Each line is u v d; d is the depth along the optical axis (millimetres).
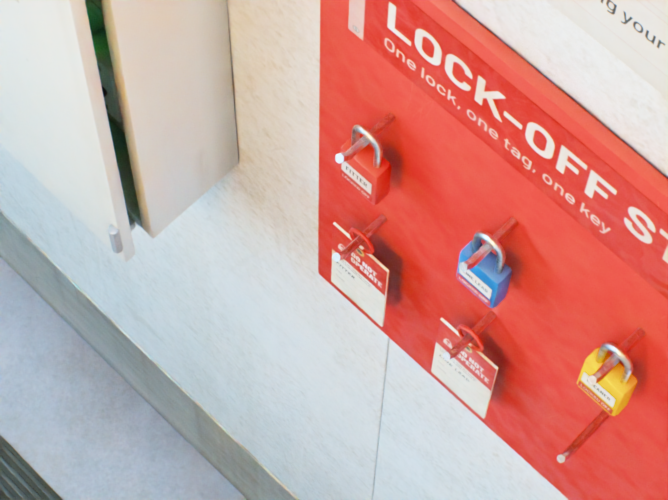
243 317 1959
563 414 1398
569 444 1432
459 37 1098
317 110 1392
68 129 1405
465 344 1351
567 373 1334
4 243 2682
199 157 1532
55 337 2722
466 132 1183
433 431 1727
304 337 1836
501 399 1480
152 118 1409
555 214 1166
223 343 2102
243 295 1900
